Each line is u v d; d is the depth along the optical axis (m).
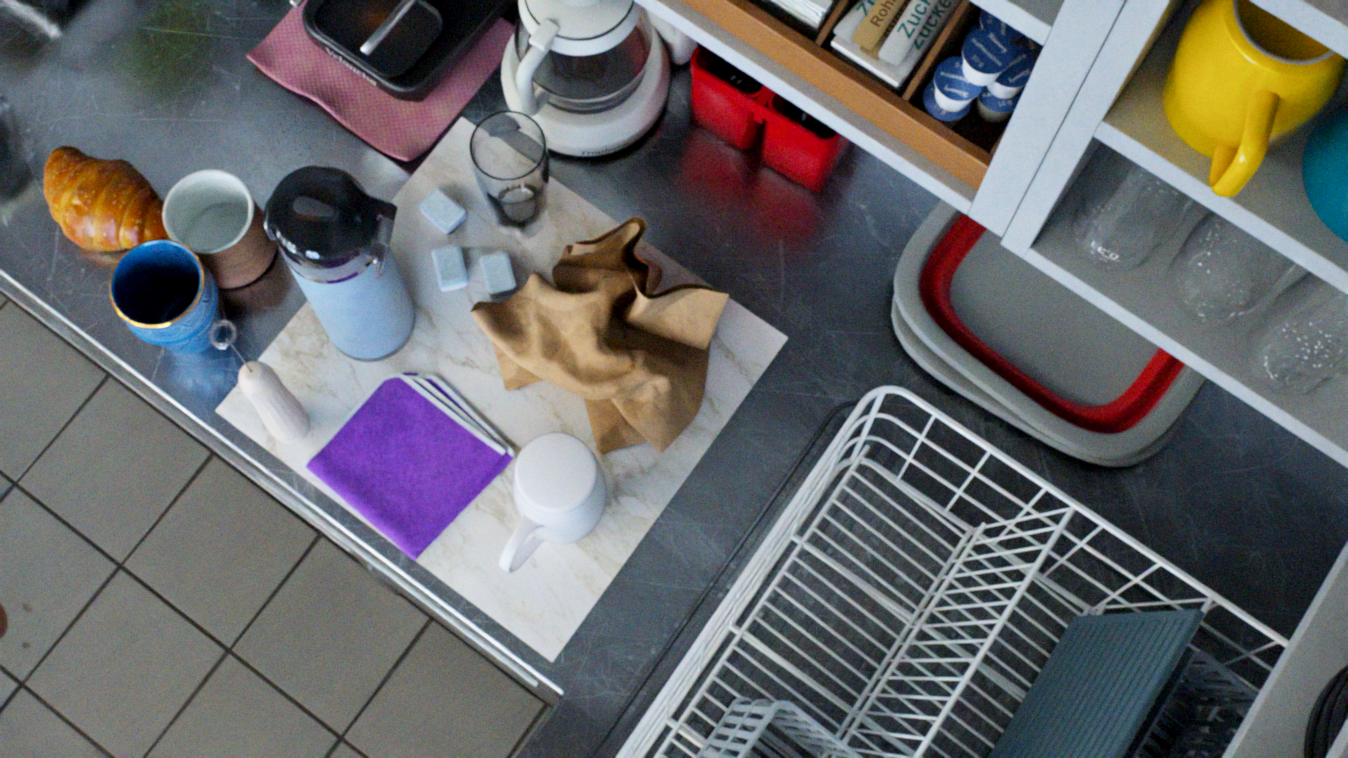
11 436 2.341
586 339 1.372
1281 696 0.989
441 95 1.516
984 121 1.093
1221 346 1.062
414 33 1.490
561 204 1.481
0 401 2.358
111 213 1.427
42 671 2.232
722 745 1.236
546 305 1.391
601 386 1.376
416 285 1.454
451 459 1.394
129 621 2.256
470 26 1.496
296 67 1.522
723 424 1.414
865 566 1.344
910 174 1.103
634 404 1.399
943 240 1.442
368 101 1.512
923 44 1.071
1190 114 0.878
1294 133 0.874
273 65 1.520
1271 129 0.827
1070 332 1.418
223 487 2.319
